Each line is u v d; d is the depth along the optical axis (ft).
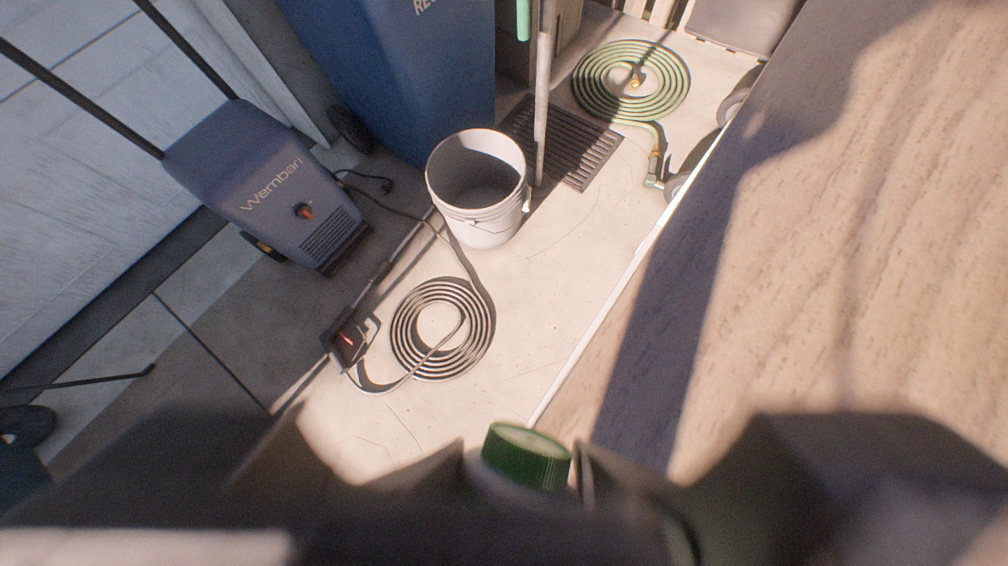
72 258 3.626
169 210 4.107
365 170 4.453
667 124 4.388
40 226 3.305
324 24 2.713
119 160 3.505
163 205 4.022
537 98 2.963
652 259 0.897
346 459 3.226
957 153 0.948
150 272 4.117
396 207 4.212
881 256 0.858
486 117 4.158
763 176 0.964
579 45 5.018
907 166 0.944
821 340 0.796
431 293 3.736
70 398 3.622
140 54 3.220
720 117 4.143
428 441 3.233
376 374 3.493
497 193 4.150
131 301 3.992
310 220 3.271
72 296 3.803
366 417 3.349
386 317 3.707
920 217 0.888
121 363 3.724
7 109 2.790
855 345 0.787
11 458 2.887
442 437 3.238
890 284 0.831
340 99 4.423
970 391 0.738
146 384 3.621
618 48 4.882
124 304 3.984
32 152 3.017
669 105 4.435
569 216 4.002
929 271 0.836
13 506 2.585
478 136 3.476
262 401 3.474
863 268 0.850
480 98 3.816
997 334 0.775
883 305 0.815
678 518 0.185
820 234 0.890
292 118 4.467
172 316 3.888
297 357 3.614
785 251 0.880
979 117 0.985
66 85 2.083
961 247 0.852
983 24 1.111
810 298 0.832
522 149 4.398
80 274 3.750
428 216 4.134
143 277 4.099
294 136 2.744
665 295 0.860
